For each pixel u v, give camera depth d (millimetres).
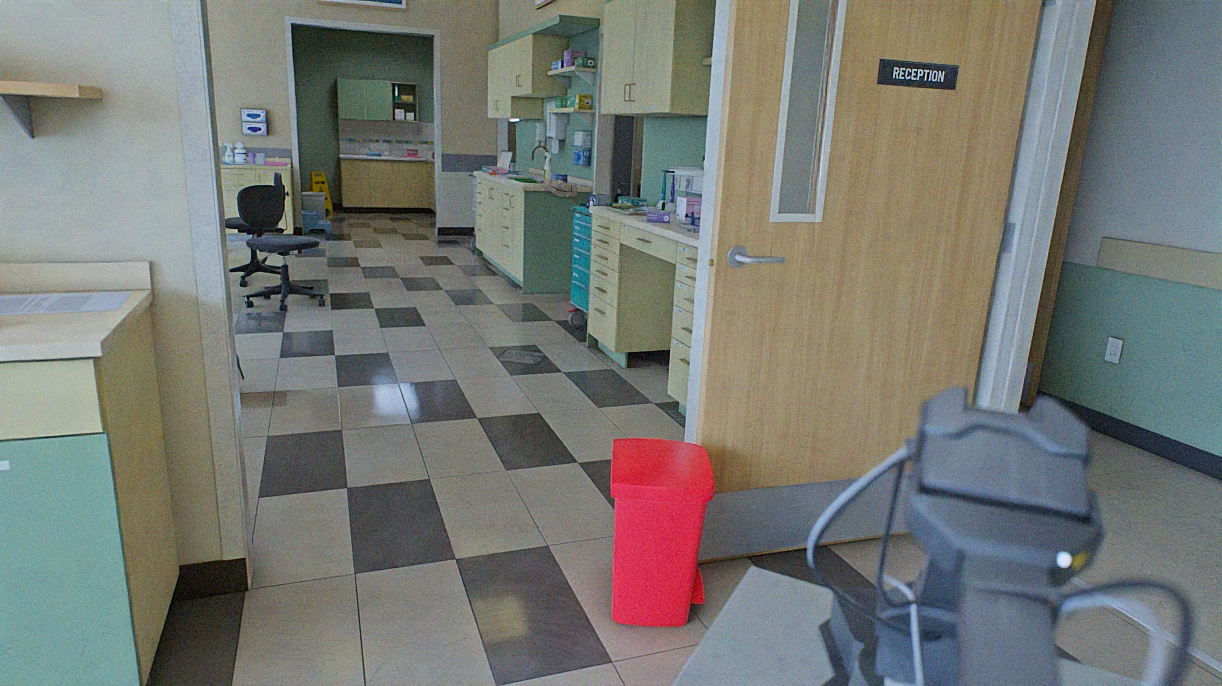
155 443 1942
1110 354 3748
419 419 3609
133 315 1743
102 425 1532
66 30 1763
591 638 2093
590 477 3077
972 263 2503
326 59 11609
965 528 429
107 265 1894
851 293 2386
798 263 2300
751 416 2388
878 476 560
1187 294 3407
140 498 1762
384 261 7766
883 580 2436
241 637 2035
